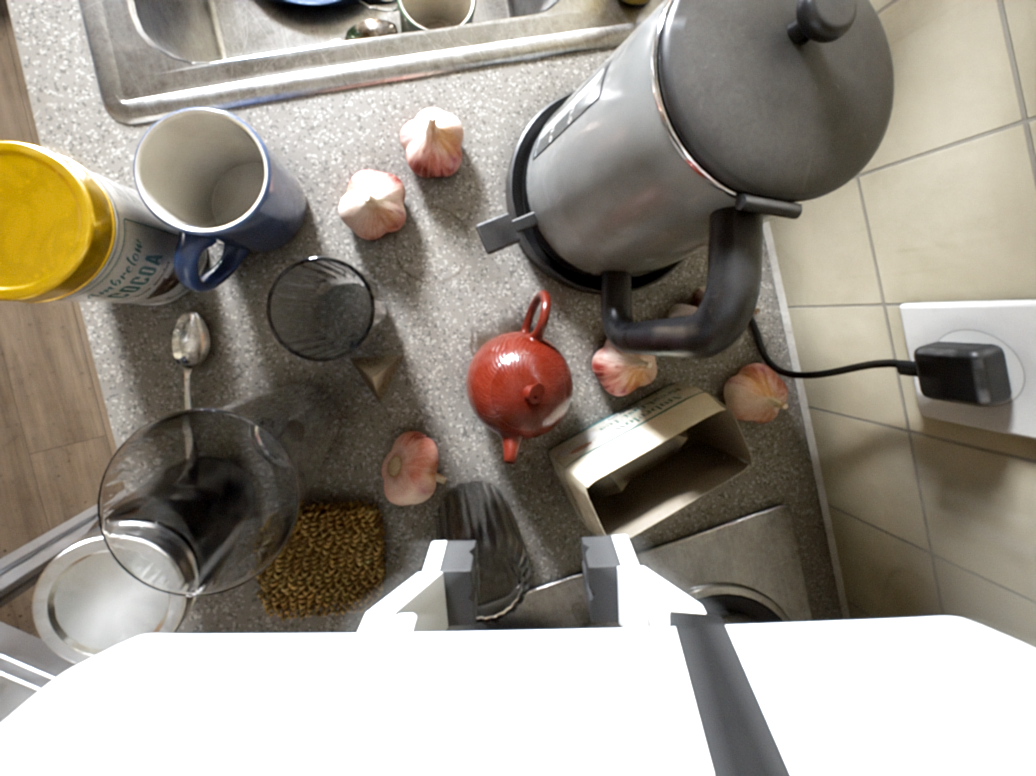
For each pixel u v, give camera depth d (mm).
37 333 1147
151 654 96
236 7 509
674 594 114
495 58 395
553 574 404
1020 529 281
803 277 406
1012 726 69
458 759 72
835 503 428
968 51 254
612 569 128
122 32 354
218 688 87
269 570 352
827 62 193
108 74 351
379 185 352
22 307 1142
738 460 360
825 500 439
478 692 83
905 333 318
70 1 351
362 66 379
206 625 362
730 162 191
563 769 69
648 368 362
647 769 68
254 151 336
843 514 422
